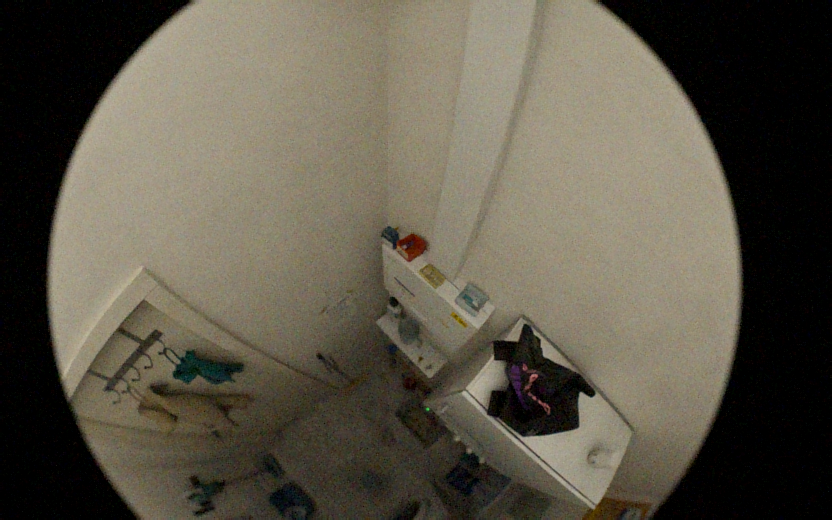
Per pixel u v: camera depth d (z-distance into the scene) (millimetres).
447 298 612
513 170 332
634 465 311
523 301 499
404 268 691
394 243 672
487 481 981
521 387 354
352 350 1437
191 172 250
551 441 345
